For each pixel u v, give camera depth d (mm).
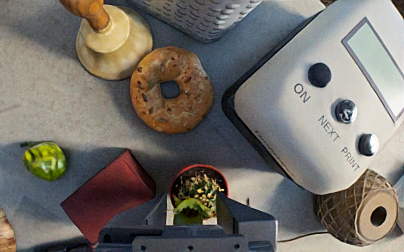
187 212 194
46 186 260
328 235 315
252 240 123
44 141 258
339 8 199
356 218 240
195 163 280
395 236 335
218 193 187
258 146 259
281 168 250
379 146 193
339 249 319
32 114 255
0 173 252
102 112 267
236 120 253
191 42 278
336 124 185
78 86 262
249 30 287
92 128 266
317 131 183
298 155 193
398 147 327
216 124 286
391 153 326
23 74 252
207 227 119
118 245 112
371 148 188
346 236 248
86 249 251
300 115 180
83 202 218
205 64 281
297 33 247
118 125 270
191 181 236
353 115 184
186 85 255
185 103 254
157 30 272
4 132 251
